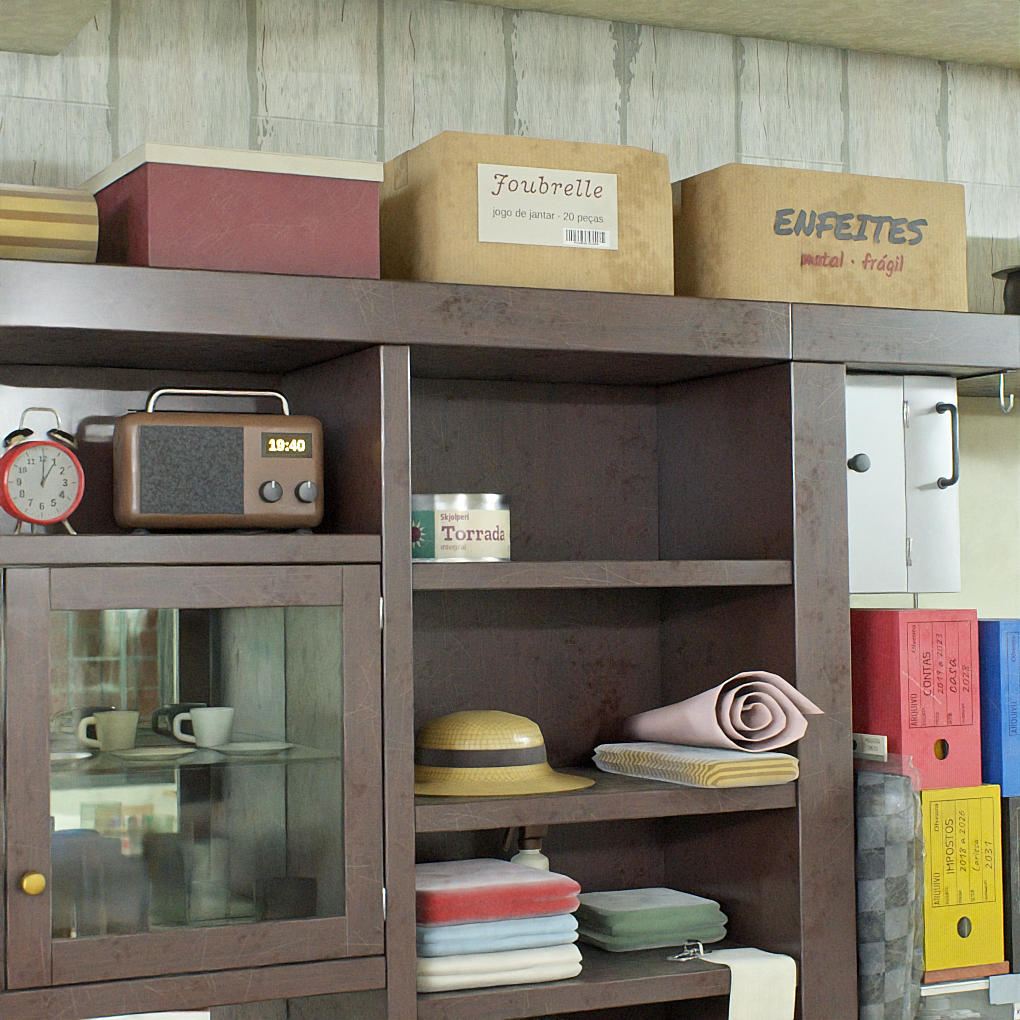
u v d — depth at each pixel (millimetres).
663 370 2878
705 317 2707
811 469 2775
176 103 2816
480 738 2663
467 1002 2534
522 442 3001
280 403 2609
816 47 3275
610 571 2643
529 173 2637
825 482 2784
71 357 2621
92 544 2351
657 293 2710
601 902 2912
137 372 2758
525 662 2989
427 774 2676
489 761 2656
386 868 2490
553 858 2997
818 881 2754
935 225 2915
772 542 2808
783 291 2794
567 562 2617
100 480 2730
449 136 2595
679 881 3034
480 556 2631
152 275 2387
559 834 3002
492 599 2971
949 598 3318
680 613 3034
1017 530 3383
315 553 2467
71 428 2716
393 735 2499
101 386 2736
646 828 3065
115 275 2368
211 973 2392
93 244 2406
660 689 3084
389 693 2499
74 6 2512
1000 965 2888
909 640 2834
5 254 2374
